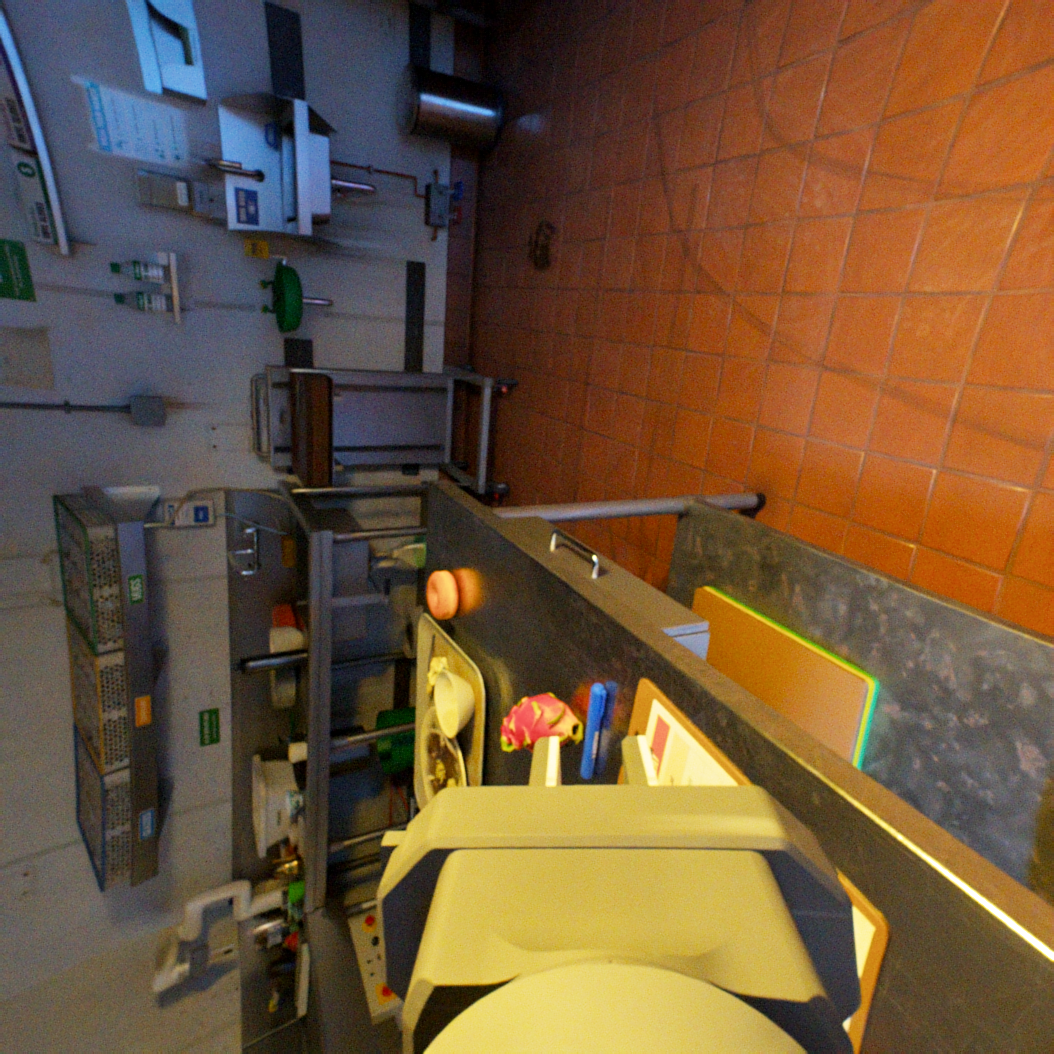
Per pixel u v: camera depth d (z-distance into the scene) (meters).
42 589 3.017
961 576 1.392
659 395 2.177
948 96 1.403
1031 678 1.067
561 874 0.170
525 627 1.088
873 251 1.521
